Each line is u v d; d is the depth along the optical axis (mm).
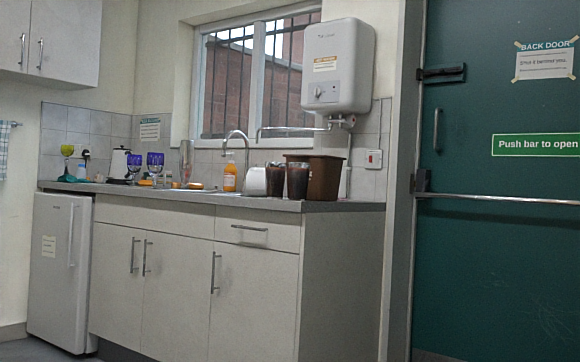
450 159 2343
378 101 2353
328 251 1980
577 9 2045
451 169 2338
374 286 2260
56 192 3001
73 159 3233
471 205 2276
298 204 1846
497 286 2194
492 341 2198
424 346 2386
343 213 2050
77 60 2909
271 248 1956
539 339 2085
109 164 3426
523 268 2132
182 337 2252
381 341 2306
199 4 3161
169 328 2309
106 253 2642
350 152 2419
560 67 2074
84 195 2809
